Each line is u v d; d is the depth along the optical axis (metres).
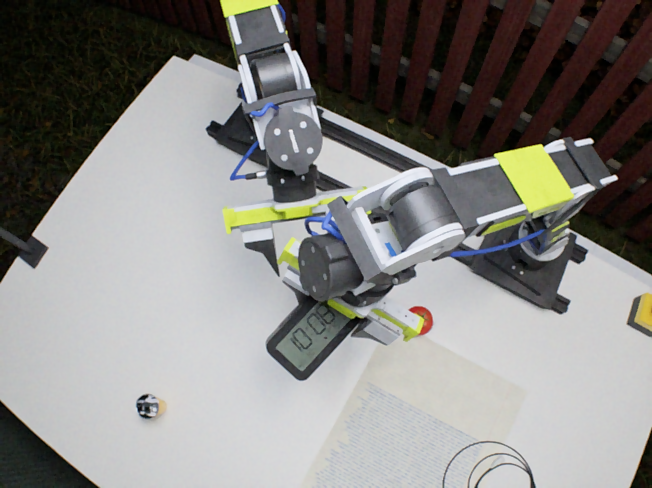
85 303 0.919
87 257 0.954
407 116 1.812
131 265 0.949
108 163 1.034
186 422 0.844
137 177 1.020
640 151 1.303
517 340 0.901
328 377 0.877
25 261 0.937
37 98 1.974
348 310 0.524
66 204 0.998
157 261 0.952
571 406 0.856
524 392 0.866
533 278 0.892
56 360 0.877
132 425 0.839
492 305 0.926
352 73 1.747
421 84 1.604
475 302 0.928
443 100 1.619
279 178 0.543
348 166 1.030
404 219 0.397
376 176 1.022
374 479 0.813
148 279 0.939
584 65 1.162
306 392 0.867
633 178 1.416
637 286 0.939
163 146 1.048
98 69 2.023
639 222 1.600
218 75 1.119
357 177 1.021
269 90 0.511
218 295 0.929
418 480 0.812
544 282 0.889
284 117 0.466
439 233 0.382
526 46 1.962
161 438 0.832
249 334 0.903
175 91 1.103
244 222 0.575
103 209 0.993
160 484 0.802
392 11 1.366
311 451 0.830
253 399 0.861
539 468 0.816
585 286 0.939
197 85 1.108
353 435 0.840
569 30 1.114
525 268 0.895
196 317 0.913
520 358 0.889
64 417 0.838
